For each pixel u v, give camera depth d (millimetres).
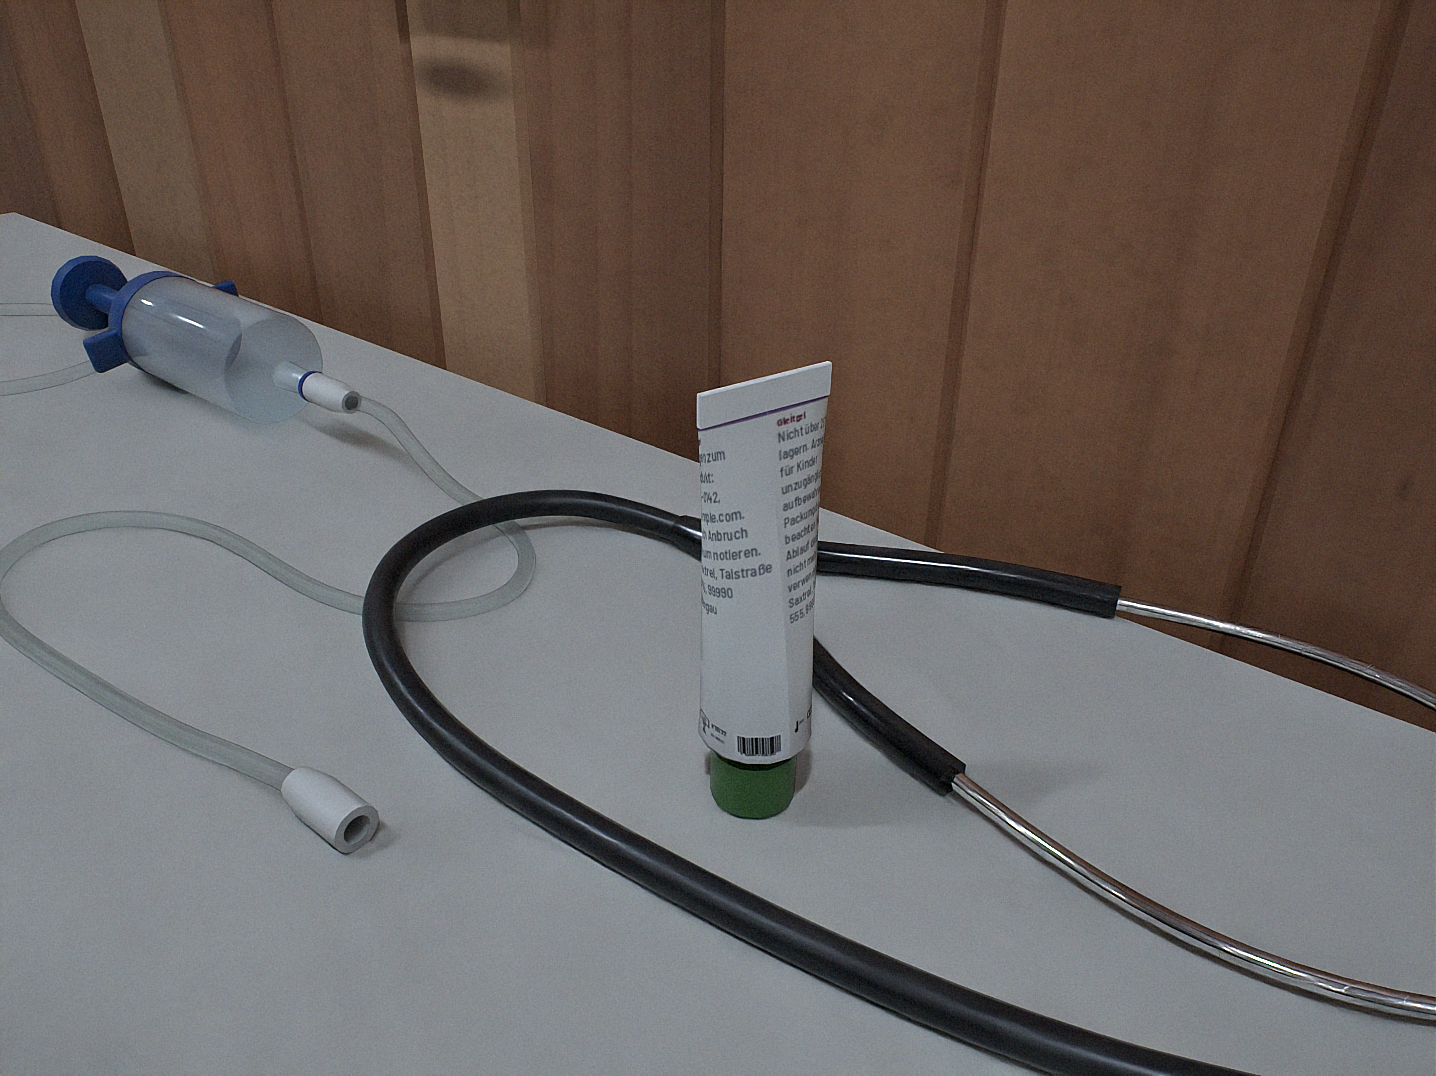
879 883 263
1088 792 291
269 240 650
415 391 520
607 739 307
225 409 499
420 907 256
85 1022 229
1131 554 381
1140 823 281
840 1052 225
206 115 643
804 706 268
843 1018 231
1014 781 294
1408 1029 231
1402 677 323
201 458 456
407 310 591
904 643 348
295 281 649
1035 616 362
